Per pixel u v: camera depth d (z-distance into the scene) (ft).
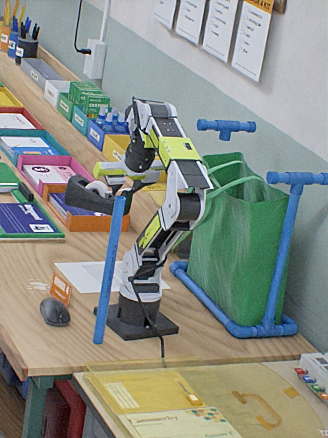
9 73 13.963
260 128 9.945
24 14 15.507
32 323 8.611
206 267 9.442
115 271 9.733
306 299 9.291
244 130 9.657
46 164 11.780
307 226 9.282
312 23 9.206
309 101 9.253
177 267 9.800
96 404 7.675
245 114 10.175
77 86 12.380
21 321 8.612
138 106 8.593
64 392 10.400
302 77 9.345
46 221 10.362
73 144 12.051
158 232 8.303
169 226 8.124
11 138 12.295
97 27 13.206
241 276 8.932
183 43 11.255
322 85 9.084
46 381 8.075
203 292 9.428
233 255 9.060
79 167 11.651
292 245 9.483
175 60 11.412
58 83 13.017
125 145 11.537
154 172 8.980
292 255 9.483
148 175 8.918
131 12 12.360
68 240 10.195
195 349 8.650
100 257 9.962
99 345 8.463
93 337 8.493
